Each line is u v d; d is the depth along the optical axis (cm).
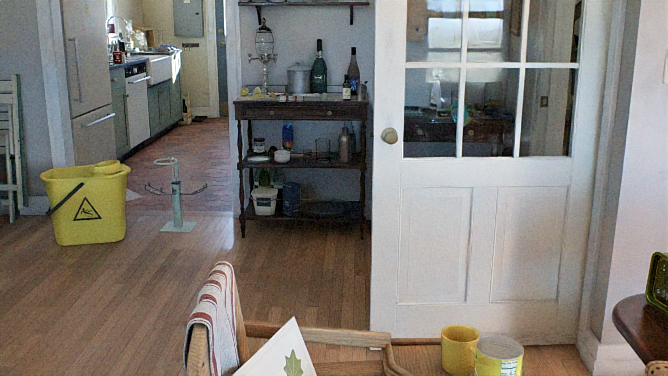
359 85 377.9
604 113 244.8
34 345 273.4
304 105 380.4
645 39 218.3
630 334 128.3
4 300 315.3
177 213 418.4
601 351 248.1
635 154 228.8
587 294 258.9
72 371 253.8
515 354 101.5
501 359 100.1
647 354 120.7
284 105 380.9
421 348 123.4
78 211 384.8
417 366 117.2
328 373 118.2
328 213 399.8
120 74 573.4
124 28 750.8
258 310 307.2
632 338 127.0
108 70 515.4
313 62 414.9
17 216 436.8
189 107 796.5
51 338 279.3
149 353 268.1
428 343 124.4
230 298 108.6
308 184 436.4
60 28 426.1
